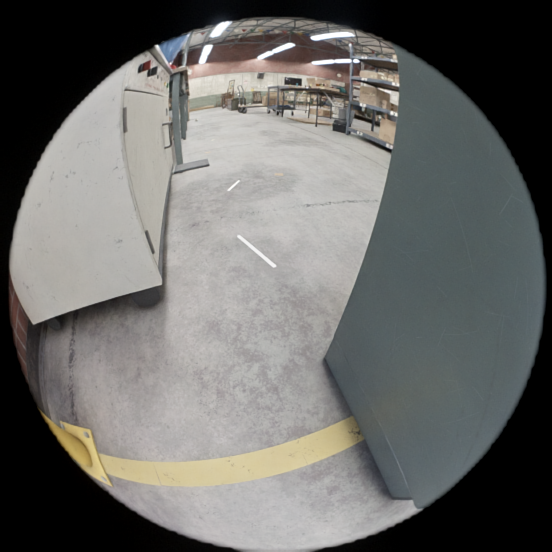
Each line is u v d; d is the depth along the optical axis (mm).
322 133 2497
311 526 222
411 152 170
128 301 622
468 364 152
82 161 227
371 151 2028
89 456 230
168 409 422
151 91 380
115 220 353
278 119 3483
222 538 163
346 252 799
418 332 230
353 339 386
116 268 427
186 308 618
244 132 2359
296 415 438
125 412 391
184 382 474
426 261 201
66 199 256
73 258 350
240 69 8475
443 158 135
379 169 1557
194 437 385
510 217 82
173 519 185
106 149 244
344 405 450
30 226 207
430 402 208
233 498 287
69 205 269
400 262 241
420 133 145
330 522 226
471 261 142
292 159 1512
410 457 231
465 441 124
